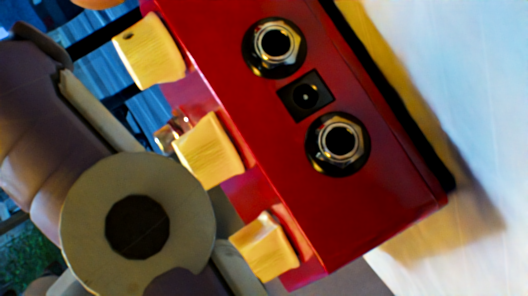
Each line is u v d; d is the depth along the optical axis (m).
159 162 0.102
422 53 0.176
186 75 0.229
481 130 0.170
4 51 0.105
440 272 0.255
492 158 0.172
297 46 0.202
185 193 0.101
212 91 0.203
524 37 0.133
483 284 0.223
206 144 0.215
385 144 0.201
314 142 0.199
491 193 0.183
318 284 1.818
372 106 0.202
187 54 0.206
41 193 0.102
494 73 0.150
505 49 0.142
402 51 0.186
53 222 0.103
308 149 0.199
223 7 0.207
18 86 0.103
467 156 0.184
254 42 0.201
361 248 0.197
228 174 0.219
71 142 0.102
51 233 0.104
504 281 0.206
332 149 0.221
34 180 0.102
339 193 0.199
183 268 0.099
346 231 0.197
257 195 0.233
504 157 0.166
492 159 0.172
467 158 0.185
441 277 0.257
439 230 0.233
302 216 0.197
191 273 0.099
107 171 0.101
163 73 0.213
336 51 0.205
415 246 0.265
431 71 0.177
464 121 0.175
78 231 0.099
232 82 0.203
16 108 0.102
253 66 0.202
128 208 0.100
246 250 0.220
